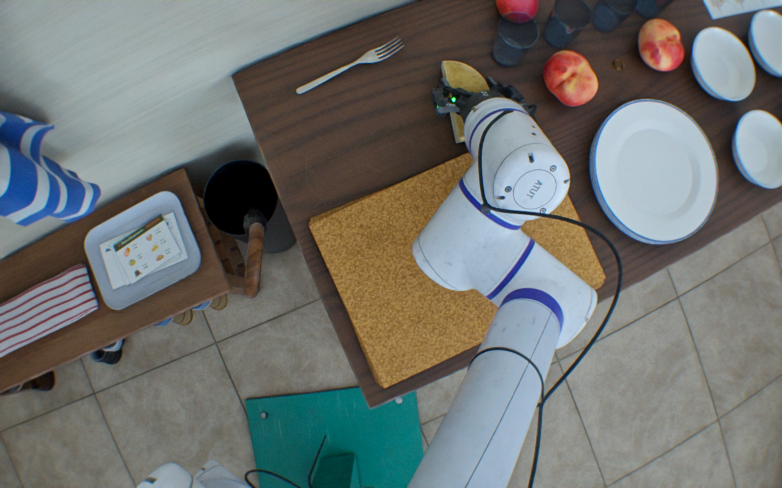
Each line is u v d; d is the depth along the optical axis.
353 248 0.966
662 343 1.758
